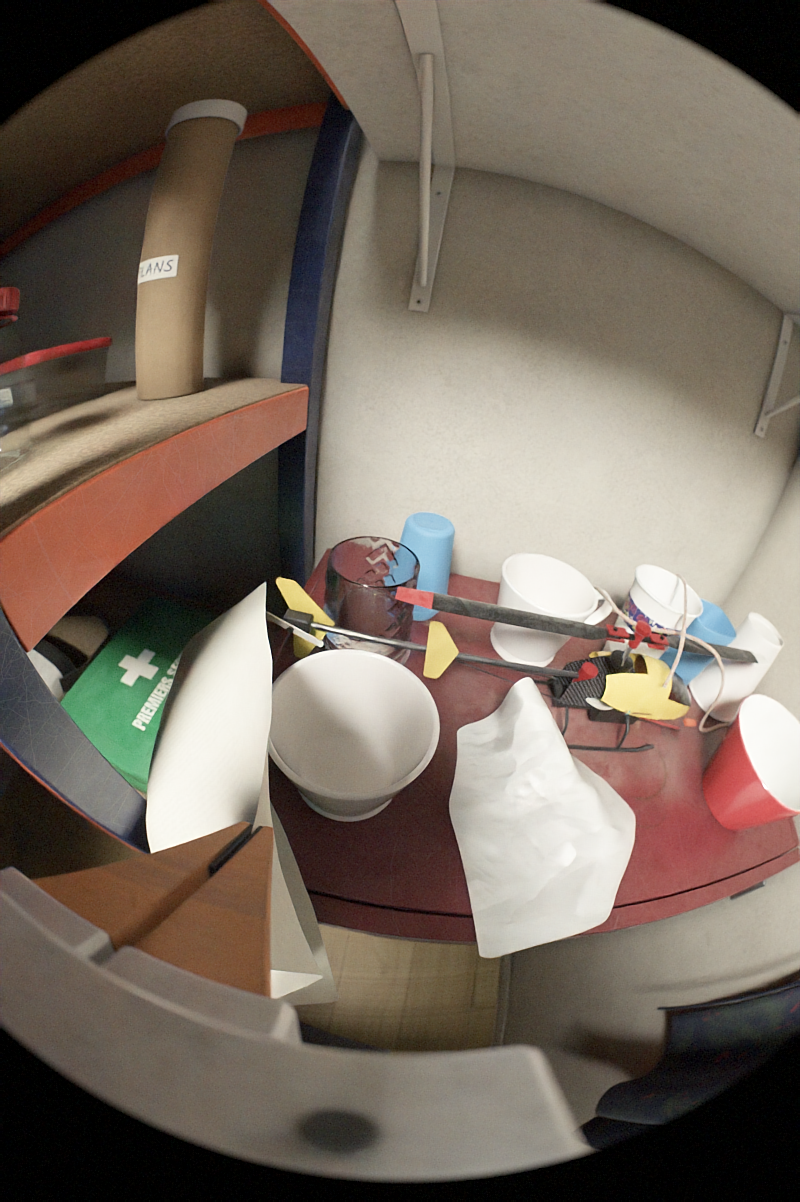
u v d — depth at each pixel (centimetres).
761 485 34.1
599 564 45.4
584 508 41.5
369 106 11.6
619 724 30.7
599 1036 20.9
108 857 68.2
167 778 17.4
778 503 34.5
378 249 28.2
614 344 30.2
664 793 24.3
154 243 16.1
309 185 20.9
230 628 26.5
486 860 19.7
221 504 48.0
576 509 41.7
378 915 16.4
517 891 17.7
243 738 16.7
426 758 17.8
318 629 28.4
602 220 22.2
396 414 38.6
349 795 15.5
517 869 19.0
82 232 22.9
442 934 15.6
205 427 19.1
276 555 51.7
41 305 29.1
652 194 15.1
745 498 35.8
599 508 41.1
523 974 54.5
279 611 57.9
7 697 7.8
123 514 14.2
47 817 67.4
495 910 16.8
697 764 26.6
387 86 8.9
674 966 21.9
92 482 11.7
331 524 47.6
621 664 25.8
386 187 23.7
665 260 22.9
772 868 15.2
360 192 24.2
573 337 30.8
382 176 22.8
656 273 24.2
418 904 17.1
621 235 22.7
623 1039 16.5
